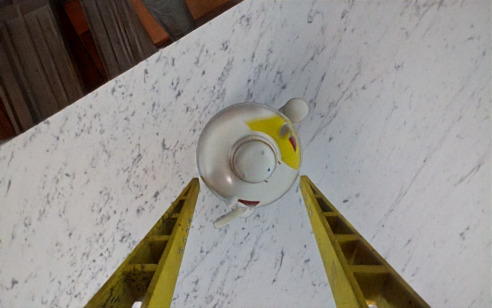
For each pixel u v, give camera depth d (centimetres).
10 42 84.3
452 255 21.0
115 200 21.8
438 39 18.7
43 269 23.1
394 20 18.7
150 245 10.0
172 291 9.4
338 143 20.2
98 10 83.0
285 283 22.1
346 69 19.3
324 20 18.9
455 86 19.1
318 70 19.4
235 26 19.3
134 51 85.4
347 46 19.1
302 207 21.0
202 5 43.0
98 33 85.4
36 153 21.6
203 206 21.5
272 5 19.0
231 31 19.4
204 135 12.6
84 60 92.0
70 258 22.8
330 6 18.8
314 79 19.6
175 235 10.0
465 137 19.6
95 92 20.6
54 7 82.4
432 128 19.6
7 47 85.5
